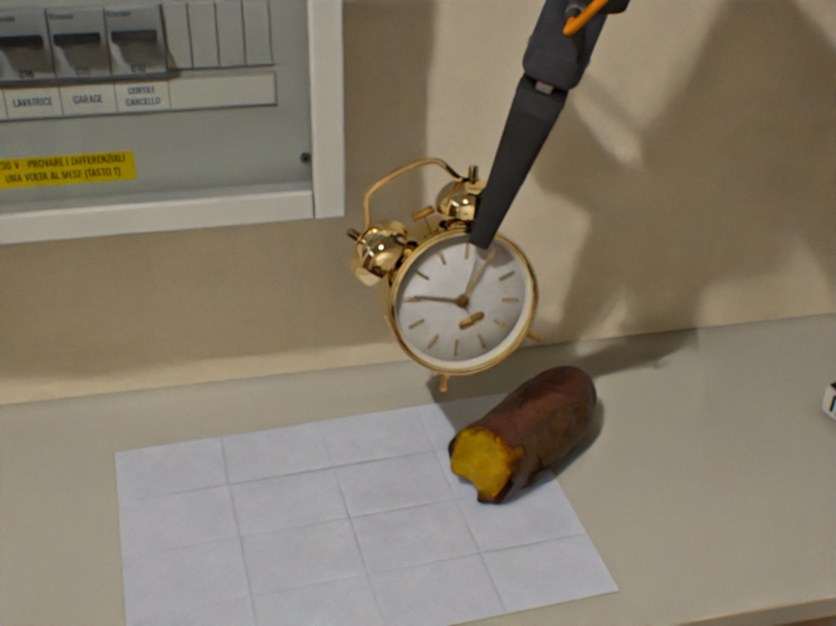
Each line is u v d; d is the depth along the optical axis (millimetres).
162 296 901
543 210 939
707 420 927
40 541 788
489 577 768
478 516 820
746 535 811
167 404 927
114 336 912
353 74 834
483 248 732
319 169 748
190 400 933
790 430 919
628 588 764
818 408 946
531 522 816
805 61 918
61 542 788
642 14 861
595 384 967
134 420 908
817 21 900
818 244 1029
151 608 737
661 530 814
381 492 840
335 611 739
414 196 904
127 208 732
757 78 916
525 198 929
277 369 967
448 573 771
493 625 733
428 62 843
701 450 894
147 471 853
